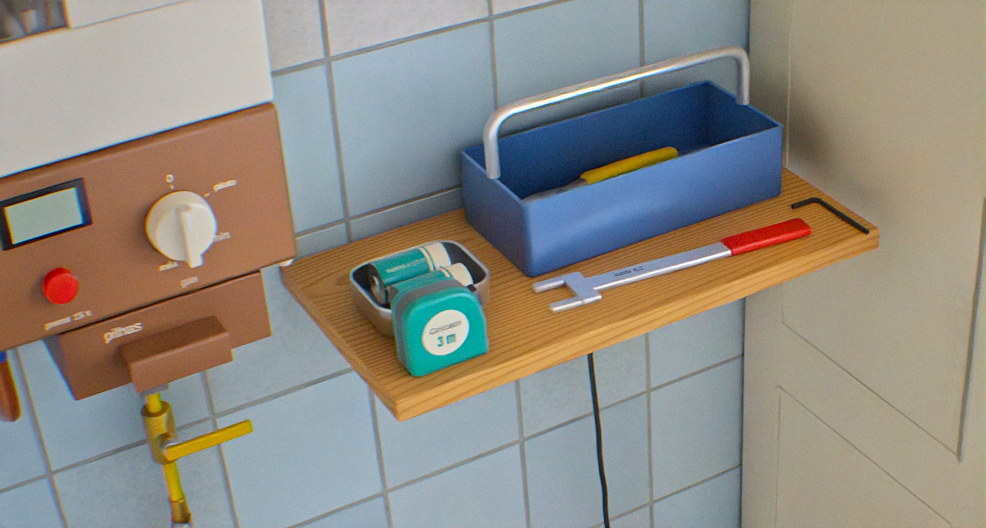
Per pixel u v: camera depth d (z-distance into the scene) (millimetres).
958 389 1413
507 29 1369
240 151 1025
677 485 1760
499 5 1353
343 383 1436
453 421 1533
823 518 1680
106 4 930
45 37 917
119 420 1315
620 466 1695
